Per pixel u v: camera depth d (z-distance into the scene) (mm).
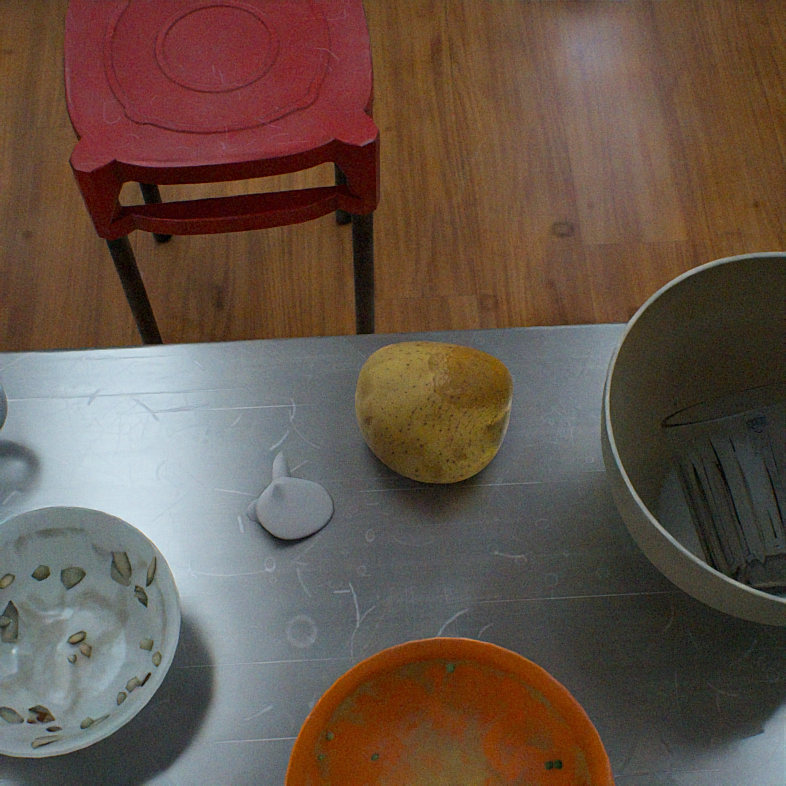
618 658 599
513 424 659
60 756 575
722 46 1788
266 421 660
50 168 1678
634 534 542
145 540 572
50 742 537
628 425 605
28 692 581
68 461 648
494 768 566
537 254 1613
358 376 673
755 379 630
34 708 574
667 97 1742
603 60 1775
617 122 1720
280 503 617
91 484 642
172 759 575
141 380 671
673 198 1657
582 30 1802
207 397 666
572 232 1630
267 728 582
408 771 565
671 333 596
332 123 1115
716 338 612
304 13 1179
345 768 554
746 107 1734
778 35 1799
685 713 586
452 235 1627
